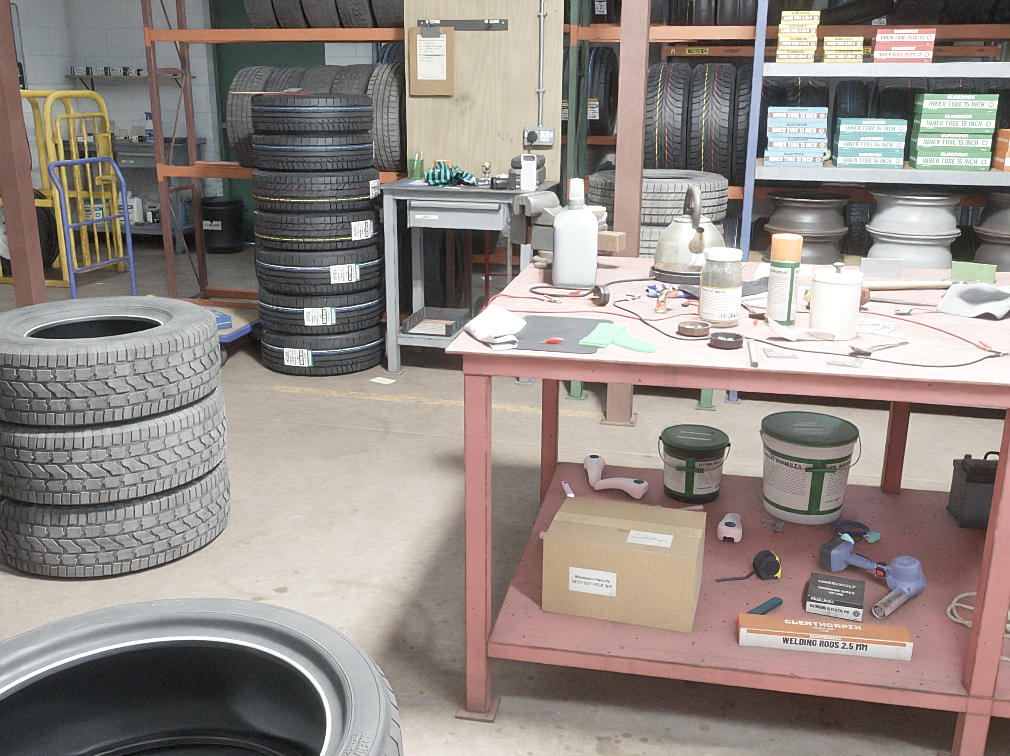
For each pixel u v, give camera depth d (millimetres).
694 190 2629
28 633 1363
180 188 5879
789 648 2176
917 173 4043
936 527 2783
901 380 1863
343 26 5251
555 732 2213
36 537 2825
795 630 2171
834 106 6883
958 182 4016
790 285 2159
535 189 4484
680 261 2637
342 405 4422
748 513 2865
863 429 4159
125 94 8446
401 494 3477
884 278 2746
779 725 2242
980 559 2598
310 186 4556
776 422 2858
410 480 3599
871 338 2101
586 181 5452
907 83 4607
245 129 5370
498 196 4532
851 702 2327
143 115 8459
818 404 4478
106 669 1466
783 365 1896
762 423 2841
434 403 4457
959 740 2061
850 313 2069
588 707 2302
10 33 4476
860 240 4869
